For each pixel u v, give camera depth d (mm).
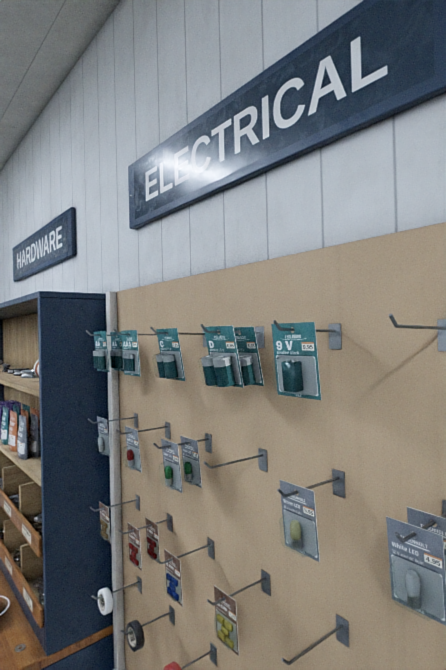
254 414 839
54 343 1266
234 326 882
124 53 1308
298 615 757
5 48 1532
